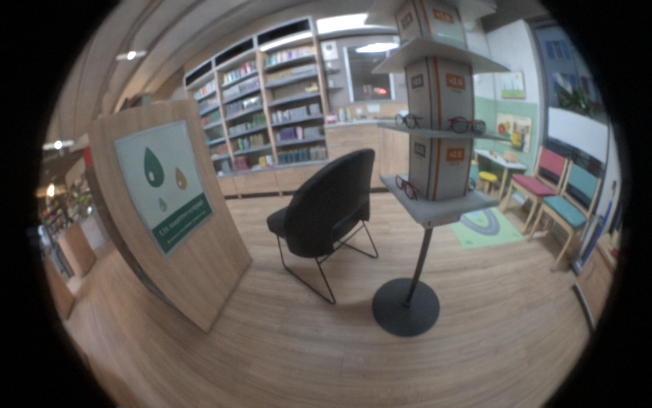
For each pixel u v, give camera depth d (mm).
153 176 544
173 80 2023
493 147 1863
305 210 650
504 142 1562
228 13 1072
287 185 2329
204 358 573
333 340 730
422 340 631
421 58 289
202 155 863
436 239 1267
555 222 750
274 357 650
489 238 1105
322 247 762
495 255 937
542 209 721
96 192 499
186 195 758
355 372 560
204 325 728
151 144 510
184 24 844
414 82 366
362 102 2010
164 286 547
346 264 1212
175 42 1096
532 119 910
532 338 296
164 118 555
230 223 1123
